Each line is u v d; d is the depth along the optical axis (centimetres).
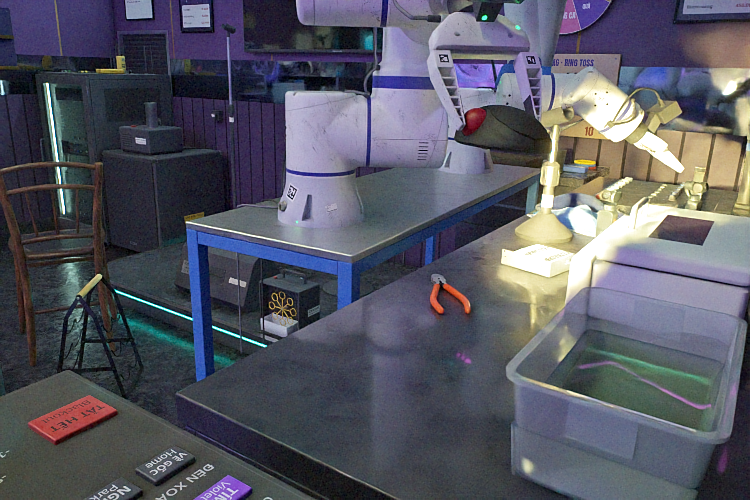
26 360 243.1
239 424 57.1
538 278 100.2
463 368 68.9
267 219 134.3
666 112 135.6
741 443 56.0
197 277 133.0
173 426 39.2
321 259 113.8
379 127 124.5
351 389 63.7
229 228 125.9
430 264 106.0
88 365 240.4
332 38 322.6
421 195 165.3
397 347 73.7
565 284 97.7
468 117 63.1
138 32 422.9
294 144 126.9
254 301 267.7
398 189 172.9
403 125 124.6
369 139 125.0
